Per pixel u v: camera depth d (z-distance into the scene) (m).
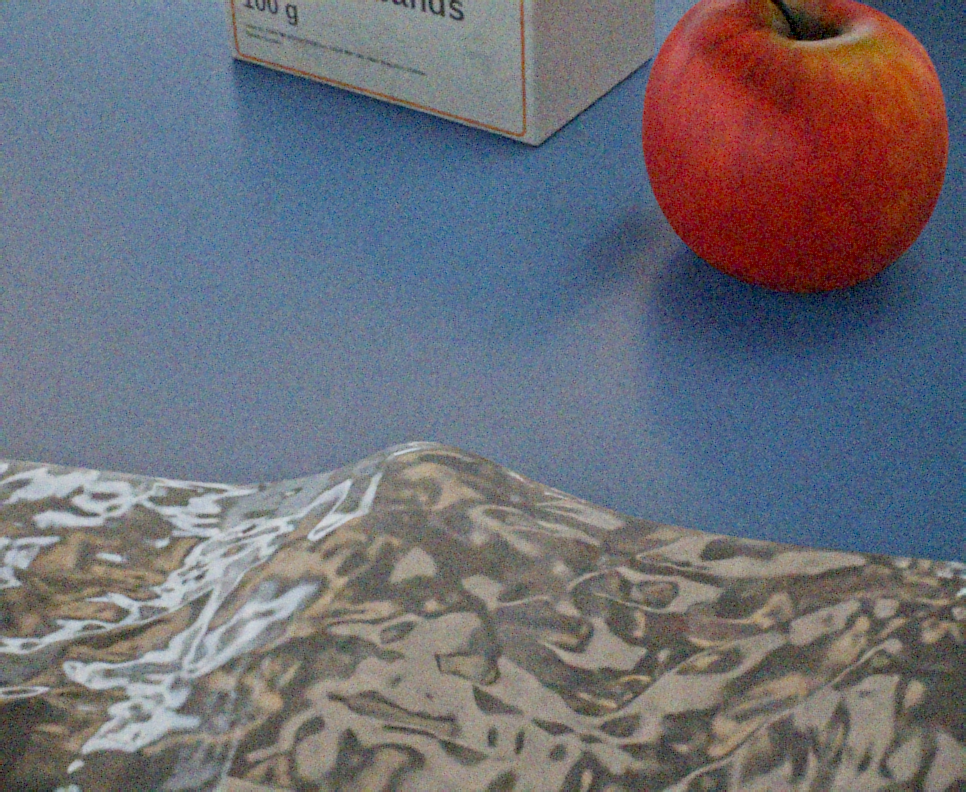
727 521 0.356
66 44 0.544
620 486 0.366
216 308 0.423
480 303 0.421
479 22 0.467
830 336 0.406
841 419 0.381
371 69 0.498
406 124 0.492
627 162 0.472
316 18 0.500
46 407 0.394
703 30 0.396
